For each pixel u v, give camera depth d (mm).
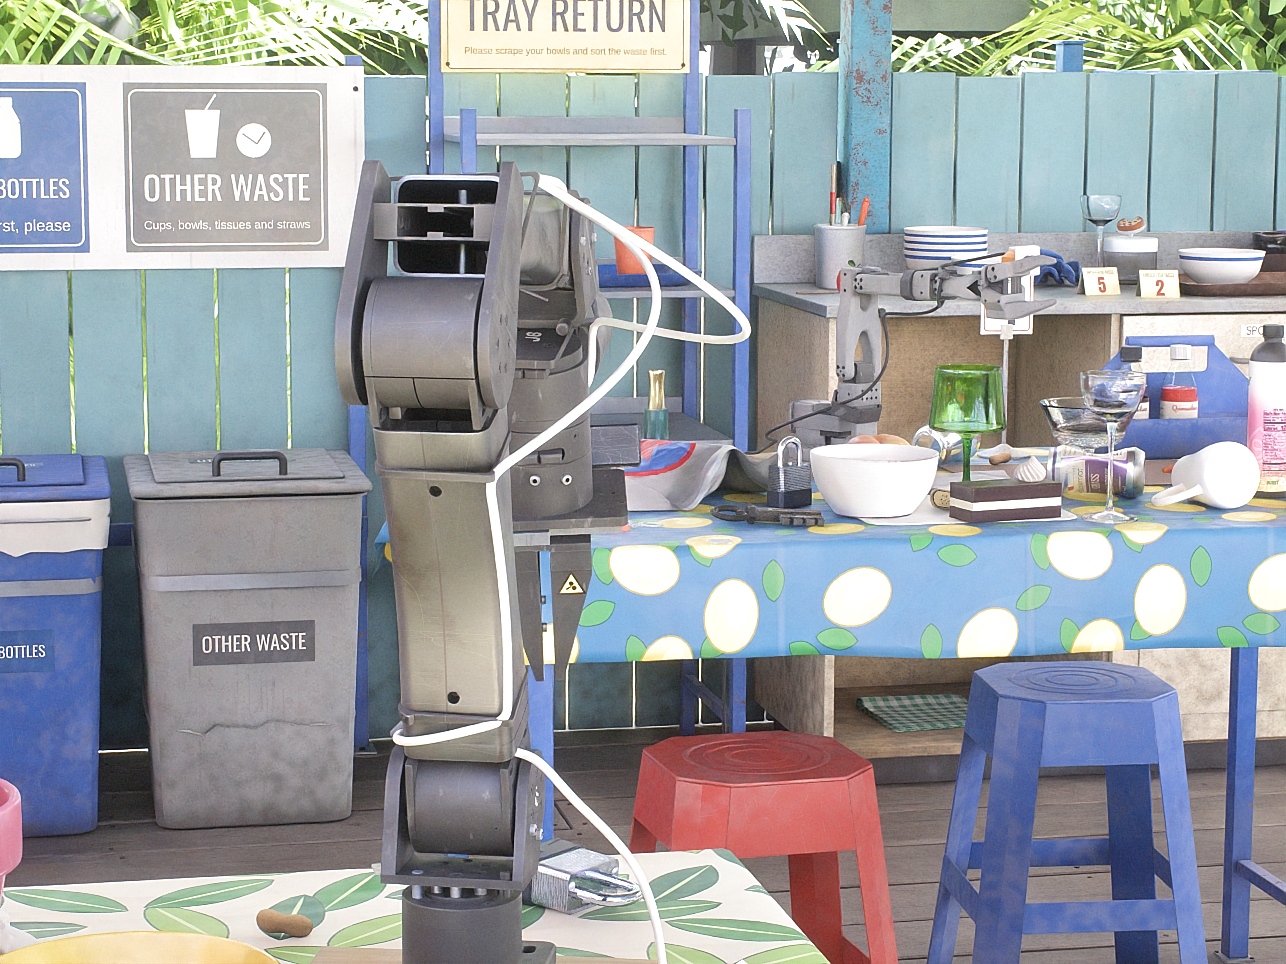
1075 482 3424
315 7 12793
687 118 5201
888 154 5326
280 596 4653
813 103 5323
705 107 5291
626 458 1752
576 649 3059
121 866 4478
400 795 1494
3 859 1477
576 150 5242
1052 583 3164
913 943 4095
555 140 4760
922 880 4418
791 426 3664
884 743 4973
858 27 5280
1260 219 5540
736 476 3434
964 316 5378
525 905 1742
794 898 3523
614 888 1743
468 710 1462
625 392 5325
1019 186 5443
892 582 3122
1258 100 5505
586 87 5230
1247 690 3961
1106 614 3180
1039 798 4920
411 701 1466
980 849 3932
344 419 5222
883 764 5002
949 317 5372
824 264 5148
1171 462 3724
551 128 5165
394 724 5322
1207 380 3862
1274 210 5553
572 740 5333
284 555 4643
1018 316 3369
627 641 3065
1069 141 5438
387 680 5307
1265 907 4277
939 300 3444
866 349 3605
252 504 4617
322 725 4707
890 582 3122
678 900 1754
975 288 3416
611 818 4781
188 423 5164
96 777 4669
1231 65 11452
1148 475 3602
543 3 5111
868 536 3137
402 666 1464
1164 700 3672
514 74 5199
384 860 1489
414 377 1369
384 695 5310
